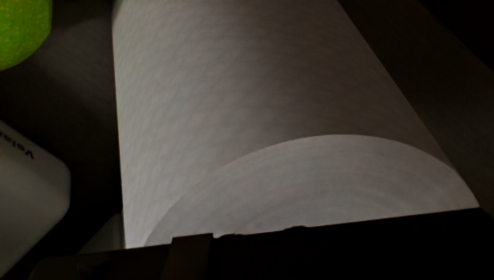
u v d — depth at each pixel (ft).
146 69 1.050
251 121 0.810
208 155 0.796
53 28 1.459
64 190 1.461
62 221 1.692
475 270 0.432
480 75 1.680
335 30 1.030
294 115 0.803
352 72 0.913
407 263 0.450
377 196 0.821
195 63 0.959
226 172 0.772
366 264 0.455
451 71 1.662
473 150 1.784
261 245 0.500
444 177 0.824
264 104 0.830
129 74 1.112
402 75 1.646
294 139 0.766
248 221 0.809
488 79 1.689
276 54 0.921
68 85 1.526
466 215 0.507
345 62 0.934
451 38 1.619
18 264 1.732
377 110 0.840
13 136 1.453
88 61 1.506
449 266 0.440
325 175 0.795
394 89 0.954
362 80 0.903
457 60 1.650
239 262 0.479
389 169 0.805
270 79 0.872
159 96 0.963
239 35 0.976
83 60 1.504
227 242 0.511
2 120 1.476
